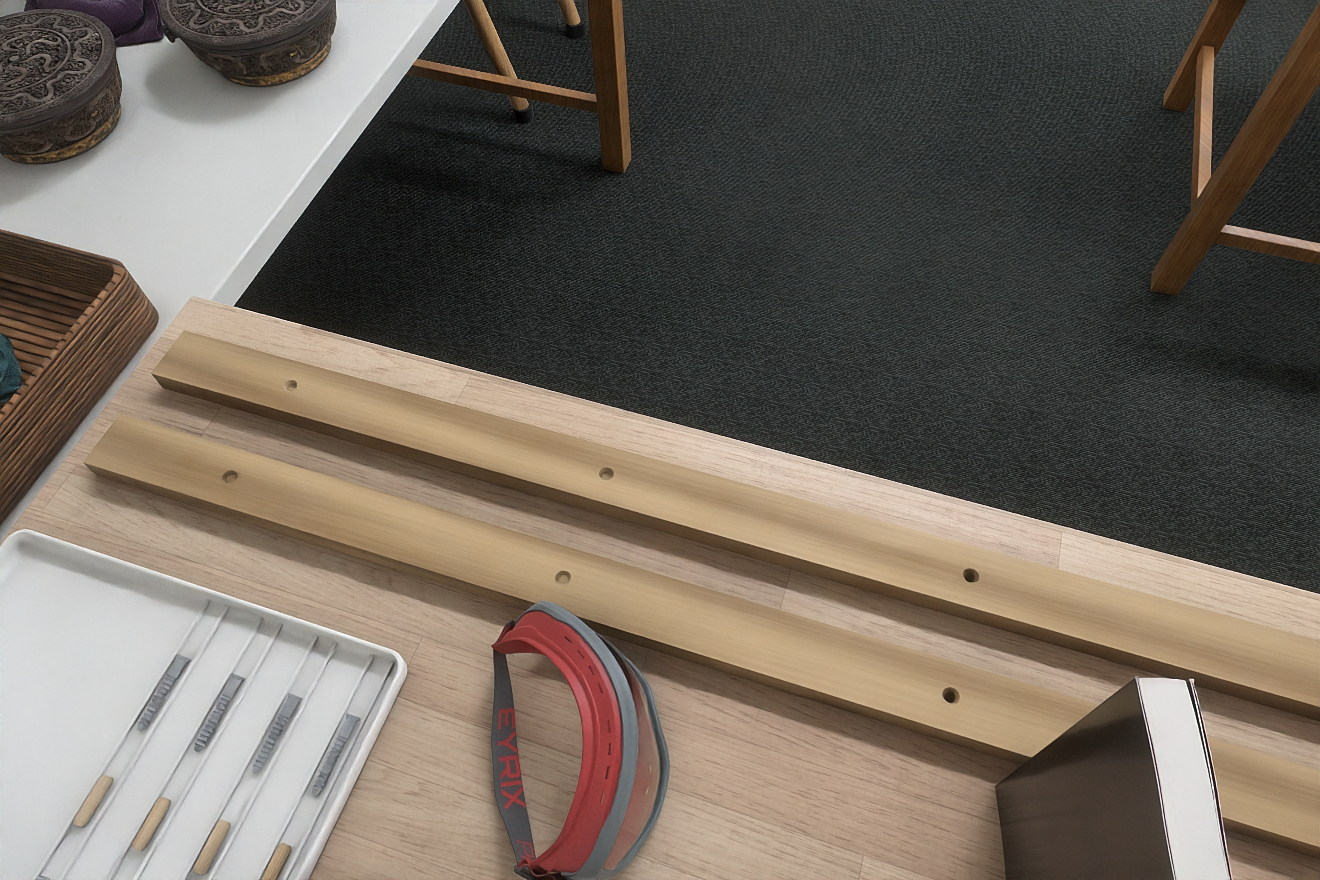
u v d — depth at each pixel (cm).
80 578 65.5
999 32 236.0
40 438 76.1
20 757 58.9
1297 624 62.3
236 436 72.0
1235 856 54.8
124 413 73.3
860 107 221.6
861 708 58.6
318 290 194.0
